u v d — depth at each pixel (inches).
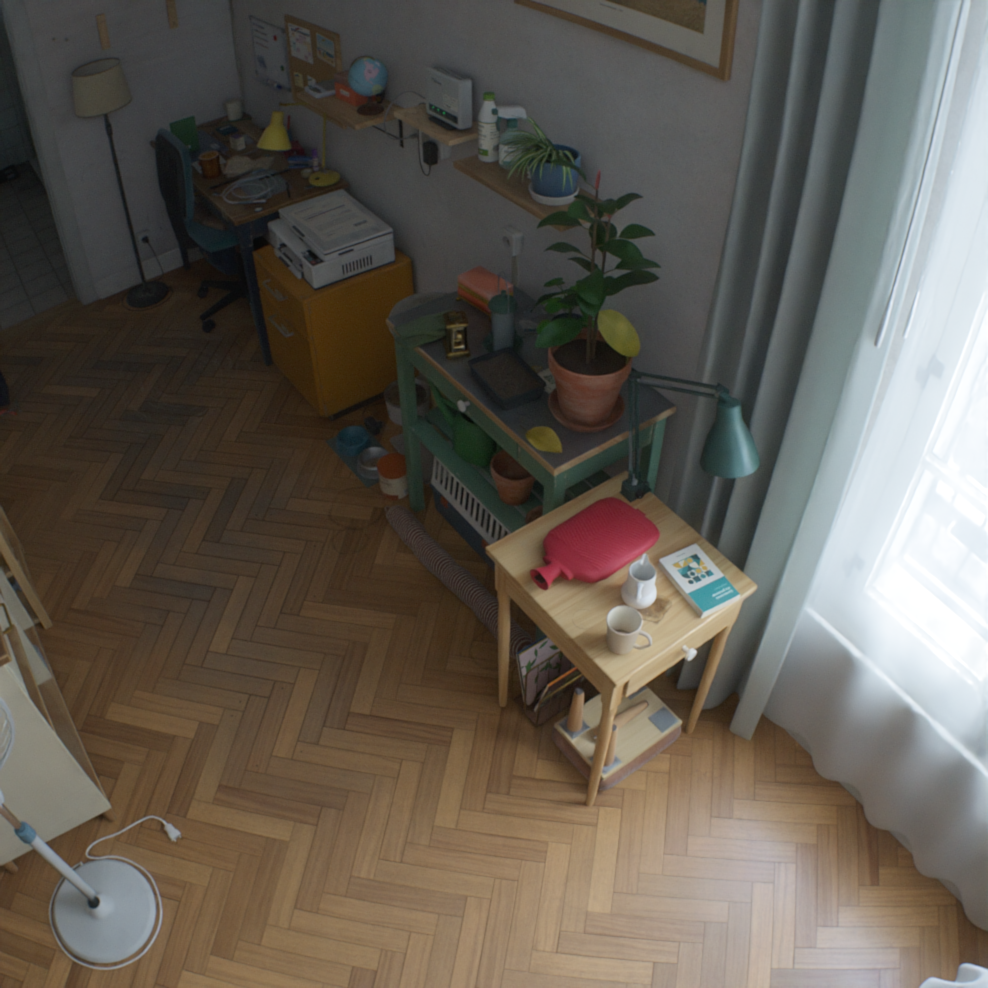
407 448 117.00
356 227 122.79
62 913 82.21
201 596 114.67
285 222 127.26
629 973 81.47
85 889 80.48
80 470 131.22
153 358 150.83
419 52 102.58
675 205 80.14
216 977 80.02
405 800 95.41
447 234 117.74
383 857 90.61
